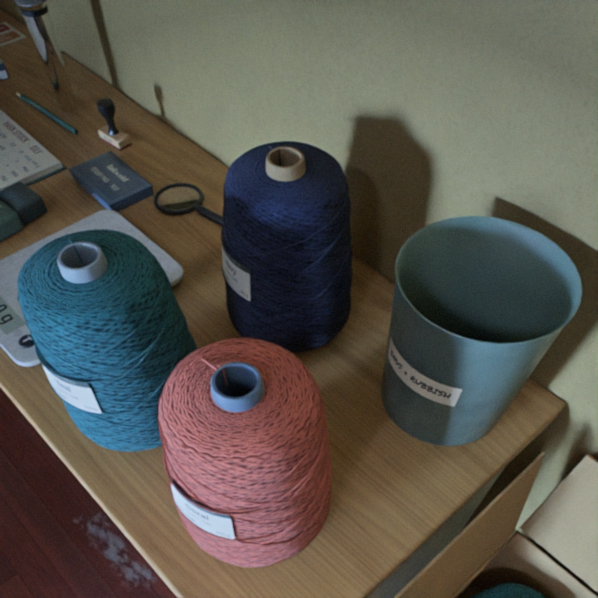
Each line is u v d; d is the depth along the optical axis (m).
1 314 0.567
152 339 0.407
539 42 0.367
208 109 0.682
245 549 0.410
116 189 0.677
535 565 0.646
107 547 1.322
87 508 1.372
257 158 0.455
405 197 0.535
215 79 0.637
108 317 0.374
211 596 0.444
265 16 0.526
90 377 0.410
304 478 0.358
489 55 0.396
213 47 0.606
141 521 0.476
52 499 1.383
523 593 0.624
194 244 0.650
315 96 0.541
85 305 0.373
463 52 0.408
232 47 0.584
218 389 0.344
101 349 0.390
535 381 0.557
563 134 0.392
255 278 0.482
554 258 0.428
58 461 1.437
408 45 0.437
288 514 0.380
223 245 0.487
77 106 0.791
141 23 0.676
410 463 0.506
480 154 0.449
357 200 0.587
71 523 1.352
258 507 0.355
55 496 1.387
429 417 0.477
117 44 0.744
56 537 1.334
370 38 0.458
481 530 0.512
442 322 0.535
